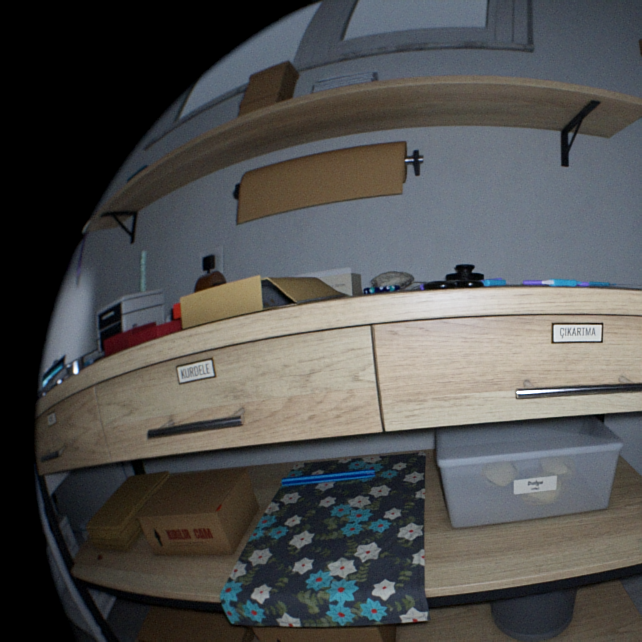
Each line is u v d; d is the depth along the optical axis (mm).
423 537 699
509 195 864
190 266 712
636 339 490
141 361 316
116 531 507
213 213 675
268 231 752
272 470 934
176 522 543
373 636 736
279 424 428
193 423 359
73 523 794
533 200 881
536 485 717
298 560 612
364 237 828
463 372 459
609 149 853
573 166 859
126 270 619
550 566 631
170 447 394
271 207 624
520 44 650
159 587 472
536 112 687
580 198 900
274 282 400
